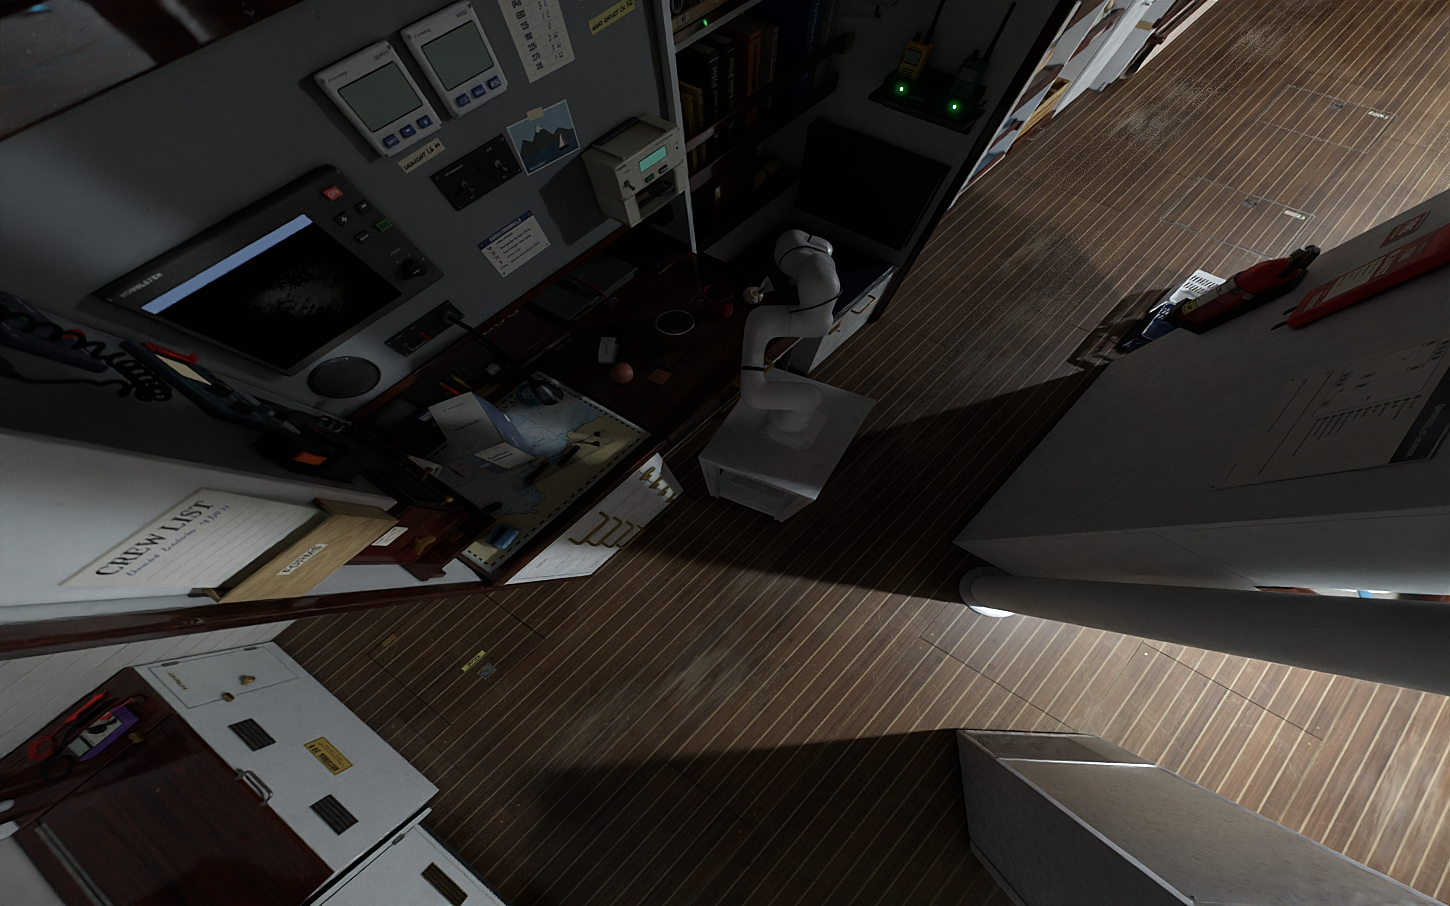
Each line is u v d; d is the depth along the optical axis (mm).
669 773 1578
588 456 1160
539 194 888
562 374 1249
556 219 961
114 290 551
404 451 1183
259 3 471
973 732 1556
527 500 1124
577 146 870
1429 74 2687
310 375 823
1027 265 2293
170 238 565
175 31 447
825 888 1454
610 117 875
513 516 1111
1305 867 889
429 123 656
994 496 1861
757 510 1895
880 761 1569
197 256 580
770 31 1119
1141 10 2197
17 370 374
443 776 1597
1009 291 2241
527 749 1617
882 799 1531
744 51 1088
